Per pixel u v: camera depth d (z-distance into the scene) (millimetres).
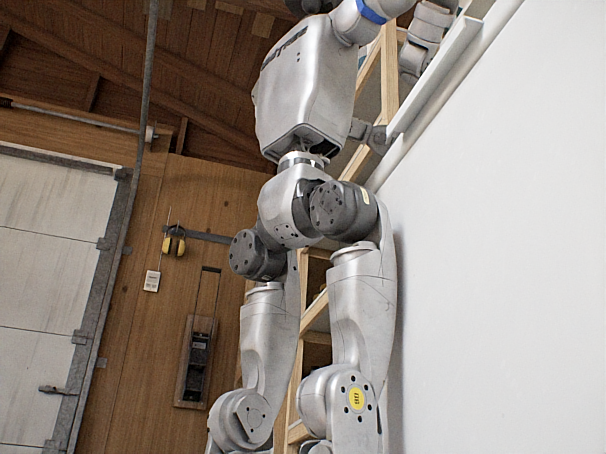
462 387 696
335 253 911
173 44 3529
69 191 3331
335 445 722
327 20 1143
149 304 3209
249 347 1010
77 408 2866
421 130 975
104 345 3040
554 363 549
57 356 2903
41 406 2780
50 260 3116
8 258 3058
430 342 796
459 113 844
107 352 3028
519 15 733
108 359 3014
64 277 3095
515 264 639
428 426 757
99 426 2856
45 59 3874
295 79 1102
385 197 1073
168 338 3152
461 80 869
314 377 785
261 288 1050
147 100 2977
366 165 1897
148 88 2898
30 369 2841
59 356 2906
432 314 806
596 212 533
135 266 3287
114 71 3876
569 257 557
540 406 556
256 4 2669
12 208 3189
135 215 3432
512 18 749
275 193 1015
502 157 708
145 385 3006
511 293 636
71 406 2815
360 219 906
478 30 826
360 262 872
